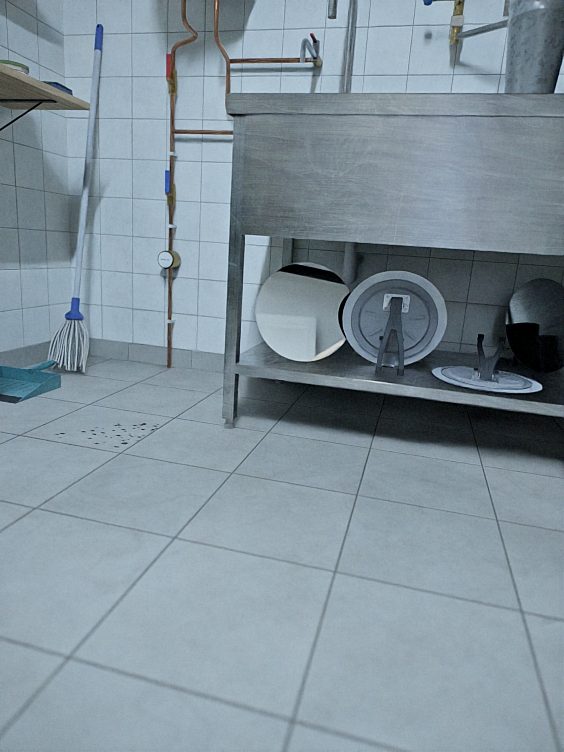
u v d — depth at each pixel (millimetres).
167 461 1278
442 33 1714
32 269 2026
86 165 2000
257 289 2057
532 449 1533
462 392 1336
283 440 1466
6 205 1862
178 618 751
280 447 1414
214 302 2114
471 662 708
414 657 710
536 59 1196
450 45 1716
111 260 2189
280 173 1315
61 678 637
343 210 1296
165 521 1005
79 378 1941
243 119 1325
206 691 633
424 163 1228
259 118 1300
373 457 1390
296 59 1805
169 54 1881
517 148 1174
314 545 960
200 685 641
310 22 1806
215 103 1945
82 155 2121
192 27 1907
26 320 2027
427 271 1885
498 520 1102
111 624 731
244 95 1291
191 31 1815
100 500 1067
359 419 1695
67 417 1528
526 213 1197
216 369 2171
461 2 1608
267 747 568
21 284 1979
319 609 791
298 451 1395
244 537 970
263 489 1165
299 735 585
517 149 1174
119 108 2040
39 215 2025
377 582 865
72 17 2010
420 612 800
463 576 898
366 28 1767
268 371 1454
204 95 1948
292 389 1994
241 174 1356
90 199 2153
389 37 1755
